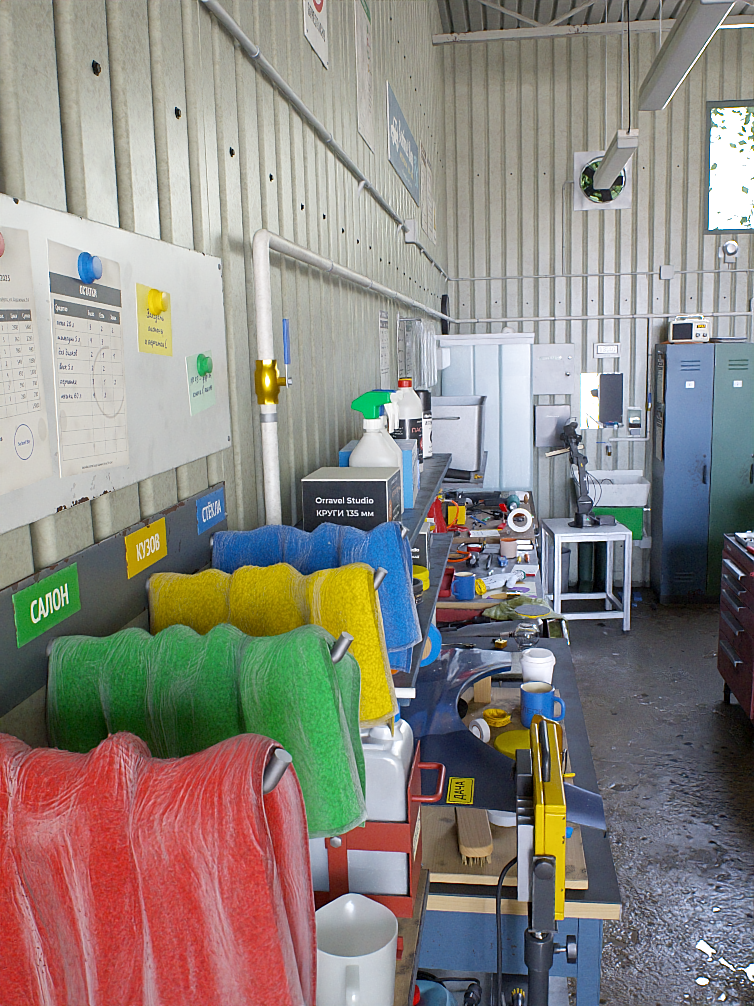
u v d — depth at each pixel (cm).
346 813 73.2
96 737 75.8
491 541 434.4
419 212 424.0
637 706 441.8
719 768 374.3
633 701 448.1
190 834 52.5
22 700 72.4
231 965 52.2
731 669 418.1
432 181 502.5
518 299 633.1
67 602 79.7
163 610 96.1
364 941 123.9
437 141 542.8
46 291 75.8
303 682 73.1
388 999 114.1
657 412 604.1
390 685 95.2
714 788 357.7
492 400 646.2
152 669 74.3
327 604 95.6
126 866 53.7
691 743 398.7
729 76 587.6
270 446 135.8
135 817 50.1
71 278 80.2
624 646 529.6
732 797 349.9
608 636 548.5
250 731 72.0
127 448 92.3
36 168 75.6
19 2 72.4
